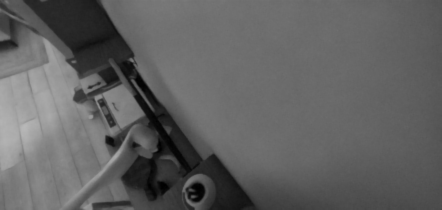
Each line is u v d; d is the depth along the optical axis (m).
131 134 0.577
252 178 0.258
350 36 0.053
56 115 1.875
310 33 0.063
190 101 0.316
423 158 0.056
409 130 0.055
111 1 0.426
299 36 0.067
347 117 0.070
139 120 1.159
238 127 0.183
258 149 0.171
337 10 0.052
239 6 0.085
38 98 1.984
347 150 0.080
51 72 2.221
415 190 0.064
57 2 0.590
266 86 0.103
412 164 0.060
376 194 0.080
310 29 0.062
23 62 2.281
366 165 0.076
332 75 0.065
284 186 0.170
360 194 0.089
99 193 1.477
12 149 1.641
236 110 0.161
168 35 0.203
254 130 0.153
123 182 0.833
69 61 1.255
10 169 1.541
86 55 0.709
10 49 2.404
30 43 2.504
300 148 0.110
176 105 0.530
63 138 1.733
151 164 0.880
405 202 0.070
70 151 1.664
